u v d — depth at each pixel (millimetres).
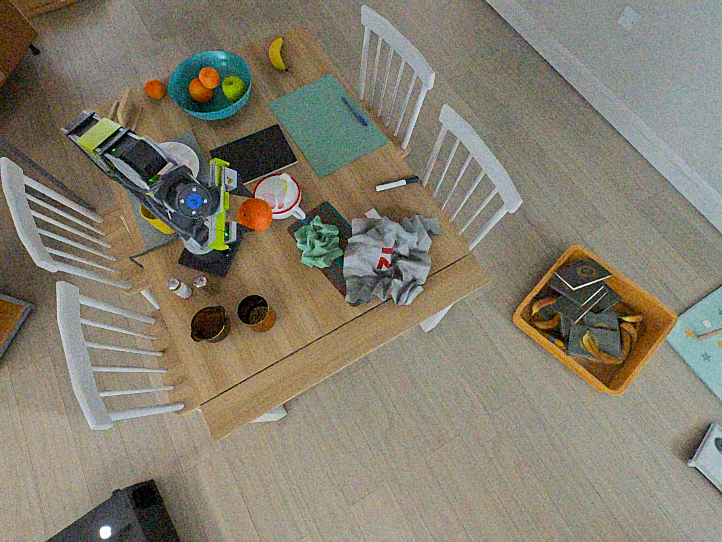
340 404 1677
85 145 697
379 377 1716
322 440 1626
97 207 2034
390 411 1665
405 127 2208
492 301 1838
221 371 998
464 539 1498
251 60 1385
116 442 1628
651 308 1821
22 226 1067
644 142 2087
